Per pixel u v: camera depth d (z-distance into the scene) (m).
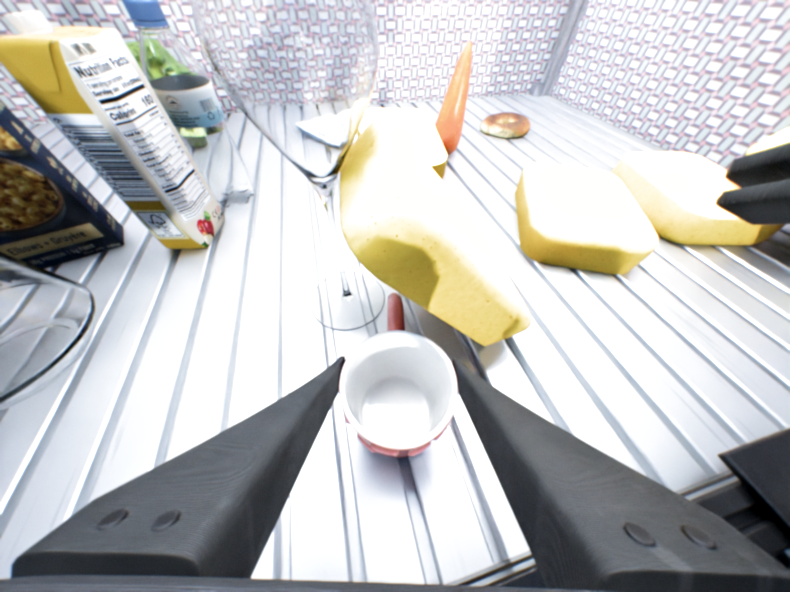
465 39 0.654
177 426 0.203
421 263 0.134
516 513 0.079
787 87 0.399
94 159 0.236
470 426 0.207
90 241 0.311
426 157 0.403
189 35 0.536
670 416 0.214
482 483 0.184
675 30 0.503
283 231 0.376
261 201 0.402
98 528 0.052
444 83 0.714
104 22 0.499
